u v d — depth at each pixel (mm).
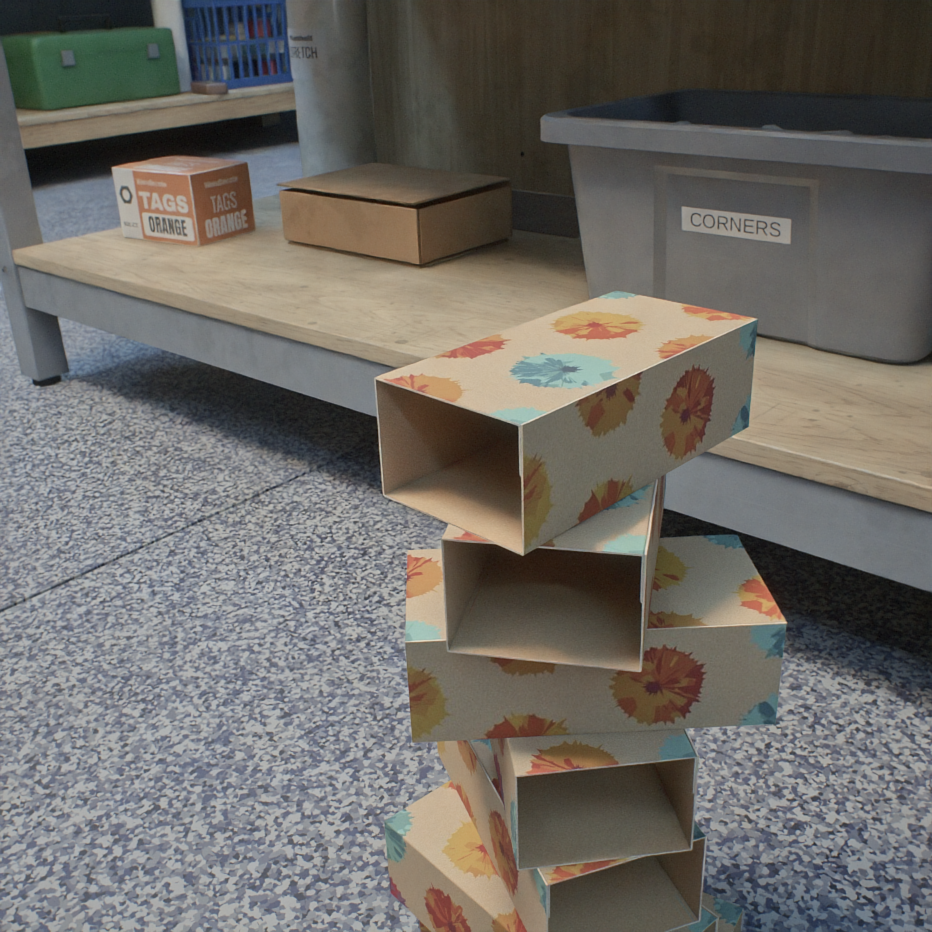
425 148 1847
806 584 973
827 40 1343
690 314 487
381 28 1819
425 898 562
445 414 462
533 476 389
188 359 1621
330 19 1549
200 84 3375
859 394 852
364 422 1366
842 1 1315
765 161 899
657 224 999
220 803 741
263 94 3497
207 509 1156
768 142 871
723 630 446
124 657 906
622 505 433
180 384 1521
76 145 3702
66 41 3068
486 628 449
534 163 1705
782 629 447
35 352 1502
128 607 979
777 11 1371
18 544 1098
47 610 979
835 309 918
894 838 689
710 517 828
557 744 462
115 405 1454
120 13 3704
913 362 915
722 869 670
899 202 841
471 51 1711
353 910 651
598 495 423
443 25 1731
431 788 747
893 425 793
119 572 1038
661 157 962
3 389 1529
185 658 902
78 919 653
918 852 677
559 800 505
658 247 1011
